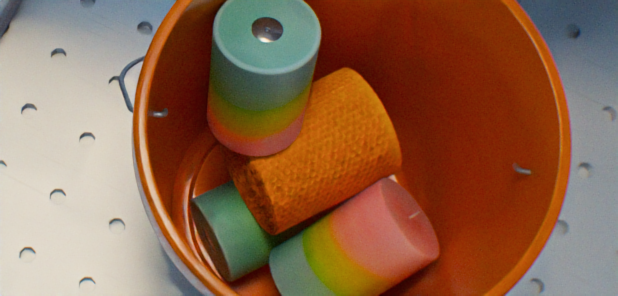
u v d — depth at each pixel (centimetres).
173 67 95.9
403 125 111.9
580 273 114.4
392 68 107.1
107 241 114.5
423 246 102.4
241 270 108.7
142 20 119.3
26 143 116.5
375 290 103.7
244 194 107.1
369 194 103.1
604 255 114.8
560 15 120.0
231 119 97.8
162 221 87.0
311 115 102.1
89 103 117.4
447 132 105.7
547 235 87.2
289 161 100.9
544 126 91.0
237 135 98.8
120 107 117.4
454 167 105.7
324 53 109.2
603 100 118.2
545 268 114.5
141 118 88.6
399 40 103.2
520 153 94.5
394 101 110.6
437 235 107.4
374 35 104.3
